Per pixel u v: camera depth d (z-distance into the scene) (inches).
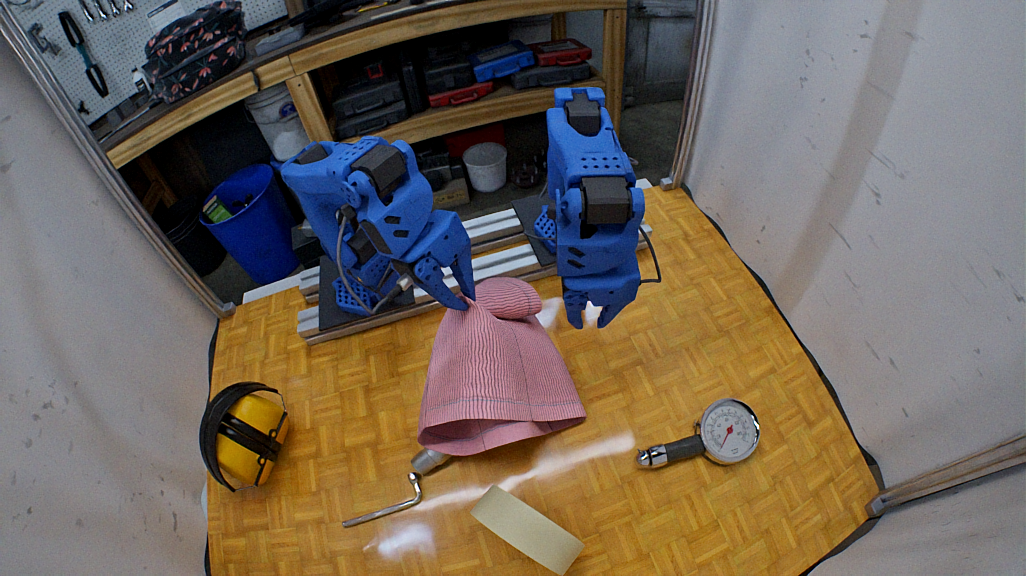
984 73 5.67
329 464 17.81
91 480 9.28
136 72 45.72
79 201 12.12
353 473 17.51
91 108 46.38
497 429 14.95
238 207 64.66
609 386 19.36
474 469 17.41
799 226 17.83
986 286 7.53
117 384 13.09
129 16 39.24
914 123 9.09
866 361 14.55
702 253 23.98
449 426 17.66
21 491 6.00
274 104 51.26
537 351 18.12
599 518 15.46
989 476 6.99
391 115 56.15
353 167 11.50
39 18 29.52
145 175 62.74
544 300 22.90
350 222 60.38
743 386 18.33
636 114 90.21
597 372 19.90
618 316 21.79
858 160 12.57
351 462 17.87
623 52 56.61
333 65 65.18
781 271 20.21
